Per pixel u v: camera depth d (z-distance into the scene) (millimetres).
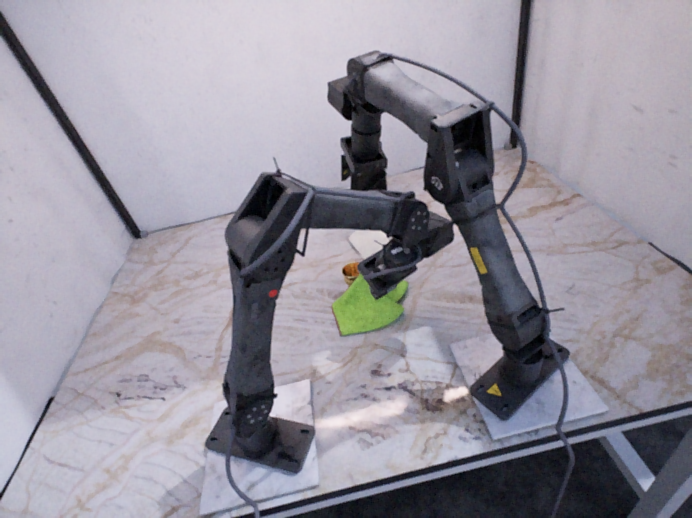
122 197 1259
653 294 771
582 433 614
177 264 1159
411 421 655
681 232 803
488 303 611
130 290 1097
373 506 1301
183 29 1020
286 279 1011
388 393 703
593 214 997
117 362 886
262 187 513
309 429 656
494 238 573
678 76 728
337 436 658
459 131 563
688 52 699
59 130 1079
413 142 1309
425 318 825
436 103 547
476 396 650
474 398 658
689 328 700
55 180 1008
